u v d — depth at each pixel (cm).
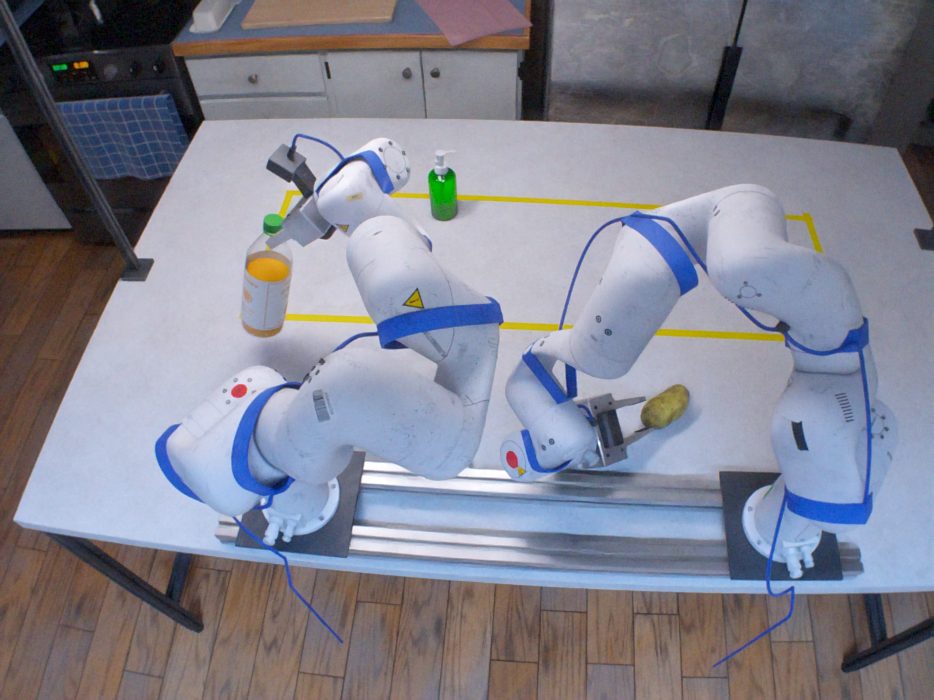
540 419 88.2
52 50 192.9
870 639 151.2
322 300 134.2
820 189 150.2
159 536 105.6
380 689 167.5
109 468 113.1
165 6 203.9
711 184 151.4
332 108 208.6
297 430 55.5
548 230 143.7
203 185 157.0
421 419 58.0
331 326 130.2
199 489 66.8
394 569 102.2
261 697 166.2
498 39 180.4
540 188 151.7
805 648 168.3
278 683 168.5
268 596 182.8
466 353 65.6
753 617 174.4
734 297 64.1
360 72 195.0
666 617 176.0
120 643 174.1
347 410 54.5
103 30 197.6
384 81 197.1
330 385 54.1
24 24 208.0
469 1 192.8
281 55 191.6
